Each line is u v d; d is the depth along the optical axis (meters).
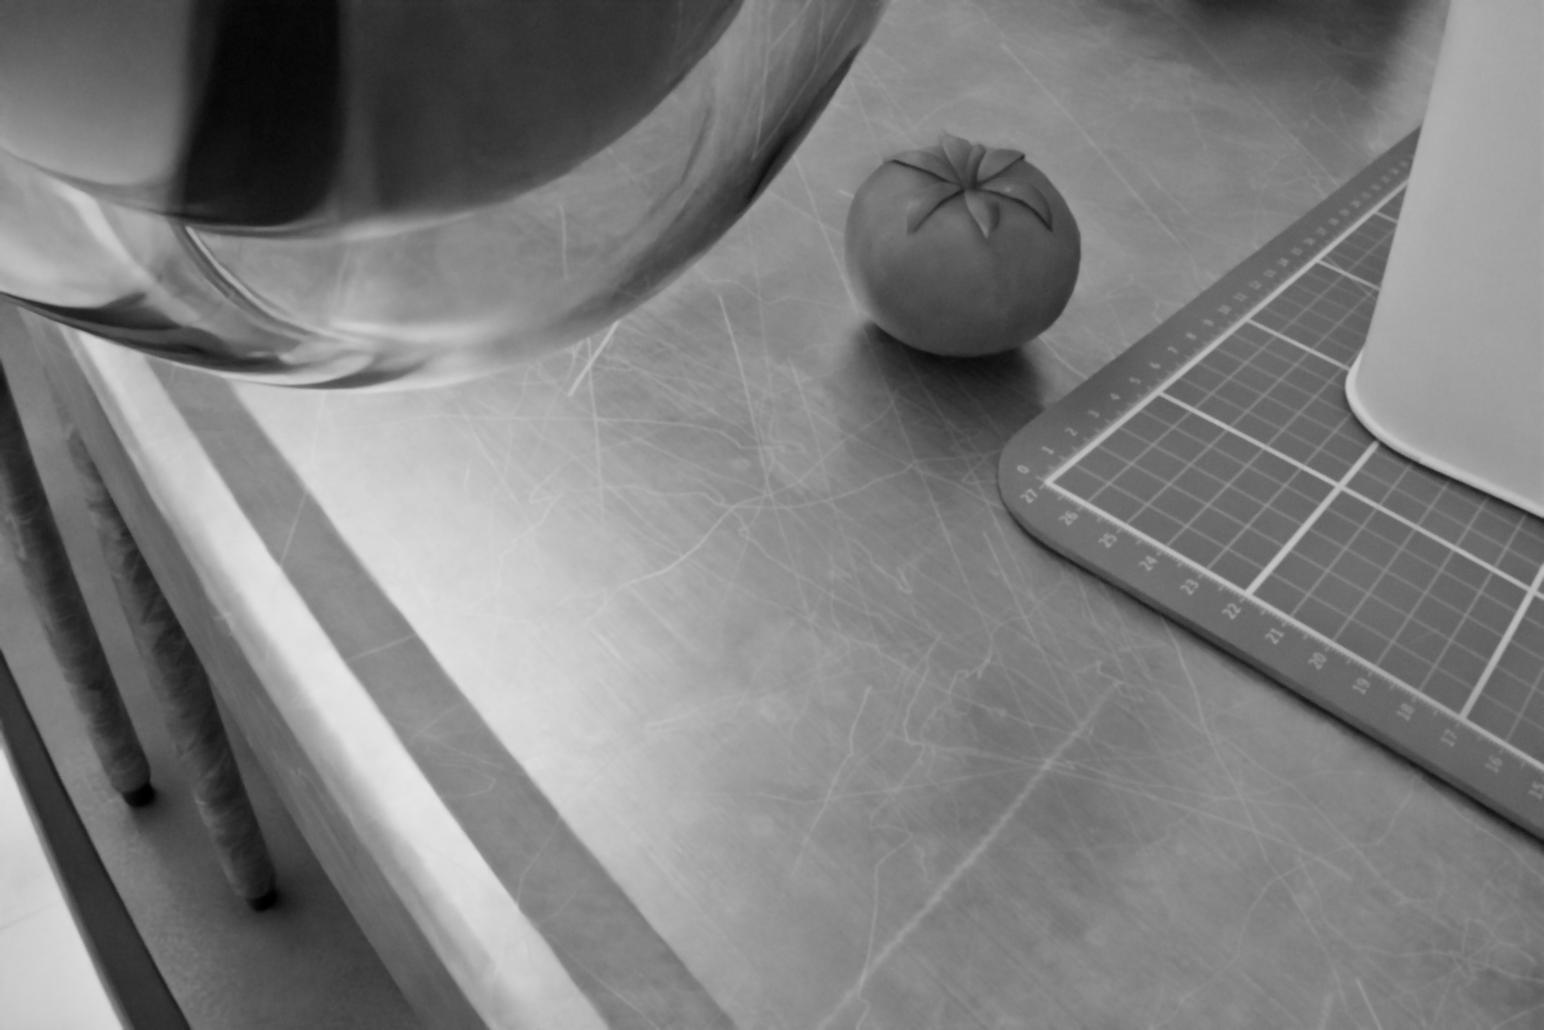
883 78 0.469
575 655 0.249
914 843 0.220
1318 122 0.470
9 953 0.252
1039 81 0.477
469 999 0.191
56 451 1.702
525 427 0.302
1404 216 0.290
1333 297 0.363
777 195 0.394
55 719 1.353
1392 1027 0.194
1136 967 0.203
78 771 1.303
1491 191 0.259
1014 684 0.249
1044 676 0.251
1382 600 0.267
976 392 0.321
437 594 0.260
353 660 0.237
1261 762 0.236
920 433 0.307
